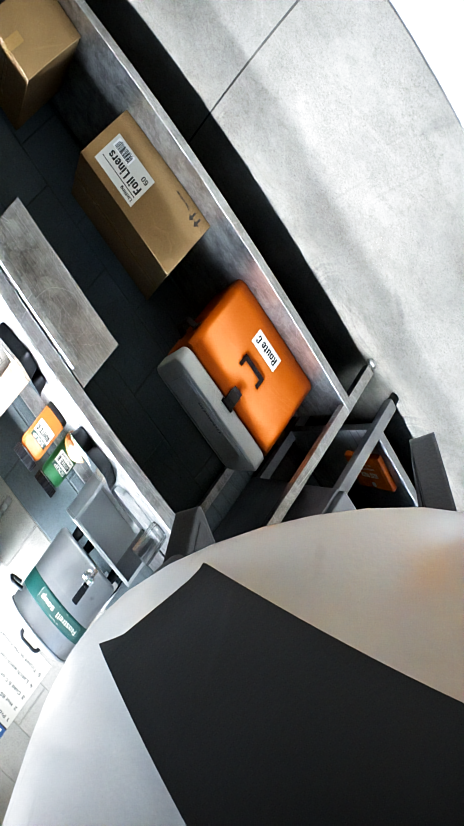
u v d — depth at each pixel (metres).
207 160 1.922
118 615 0.052
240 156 1.773
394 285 1.621
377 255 1.596
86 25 1.513
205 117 1.764
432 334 1.620
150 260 1.750
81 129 2.010
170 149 1.668
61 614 1.701
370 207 1.490
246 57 1.441
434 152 1.196
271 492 2.180
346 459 2.221
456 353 1.584
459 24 0.189
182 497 2.316
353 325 1.913
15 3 1.440
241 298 1.852
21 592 1.729
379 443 1.943
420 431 1.991
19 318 1.374
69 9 1.510
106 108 1.774
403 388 1.913
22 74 1.499
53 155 2.077
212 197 1.678
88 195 1.785
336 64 1.239
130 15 1.648
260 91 1.499
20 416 2.017
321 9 1.150
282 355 1.912
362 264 1.674
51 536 2.061
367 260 1.645
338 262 1.758
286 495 1.769
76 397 1.444
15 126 1.820
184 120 1.857
